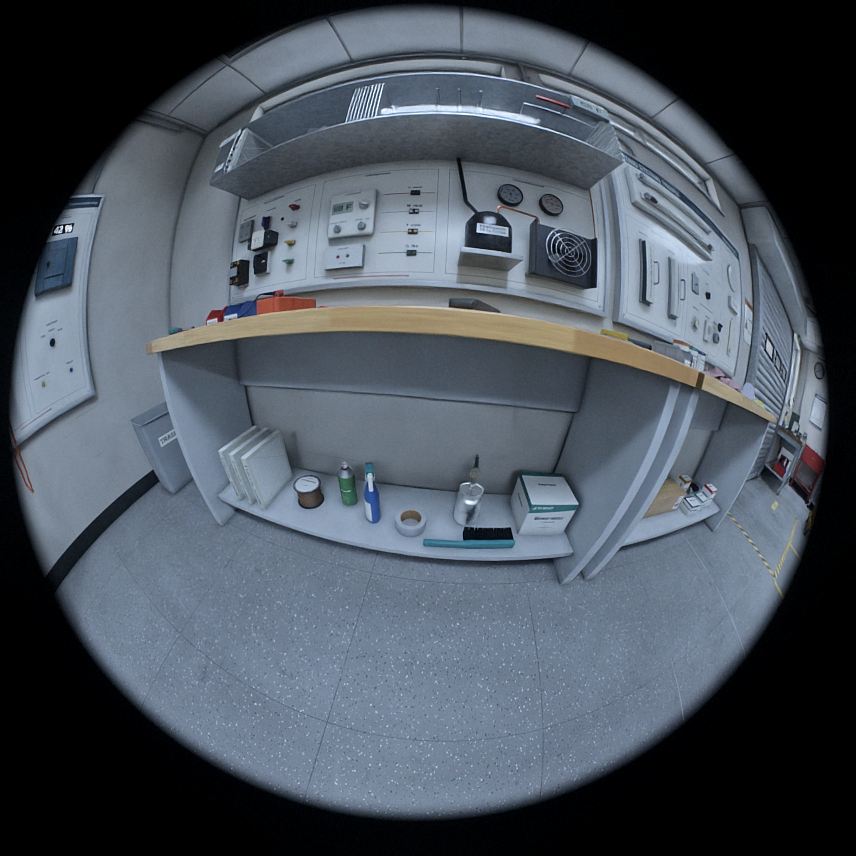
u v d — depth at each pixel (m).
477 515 0.824
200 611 0.375
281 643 0.409
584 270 0.566
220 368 0.796
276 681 0.272
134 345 0.643
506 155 0.425
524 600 0.628
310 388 0.902
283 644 0.408
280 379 0.903
